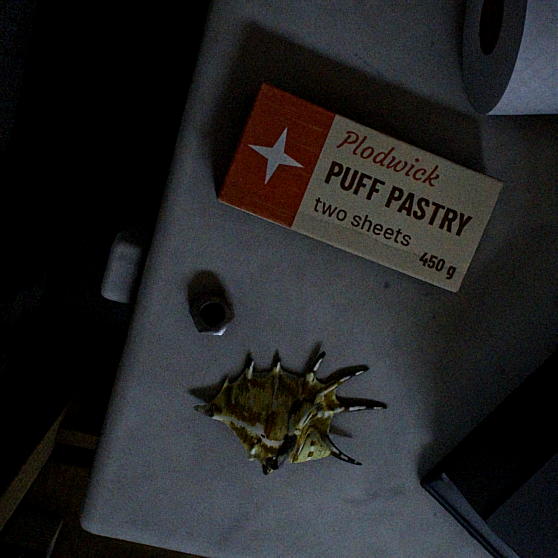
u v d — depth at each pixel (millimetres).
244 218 616
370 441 645
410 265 585
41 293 1427
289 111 565
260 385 624
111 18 1406
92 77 1387
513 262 637
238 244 618
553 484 538
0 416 1374
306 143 568
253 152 566
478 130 622
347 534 653
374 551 657
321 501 648
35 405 1254
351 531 653
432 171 578
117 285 640
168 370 626
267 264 622
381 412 643
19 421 1168
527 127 625
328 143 569
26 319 1360
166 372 626
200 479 638
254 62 603
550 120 625
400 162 575
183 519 641
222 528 644
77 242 1446
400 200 578
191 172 609
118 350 1475
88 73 1344
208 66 602
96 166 1432
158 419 630
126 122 1427
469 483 589
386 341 637
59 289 1453
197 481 638
